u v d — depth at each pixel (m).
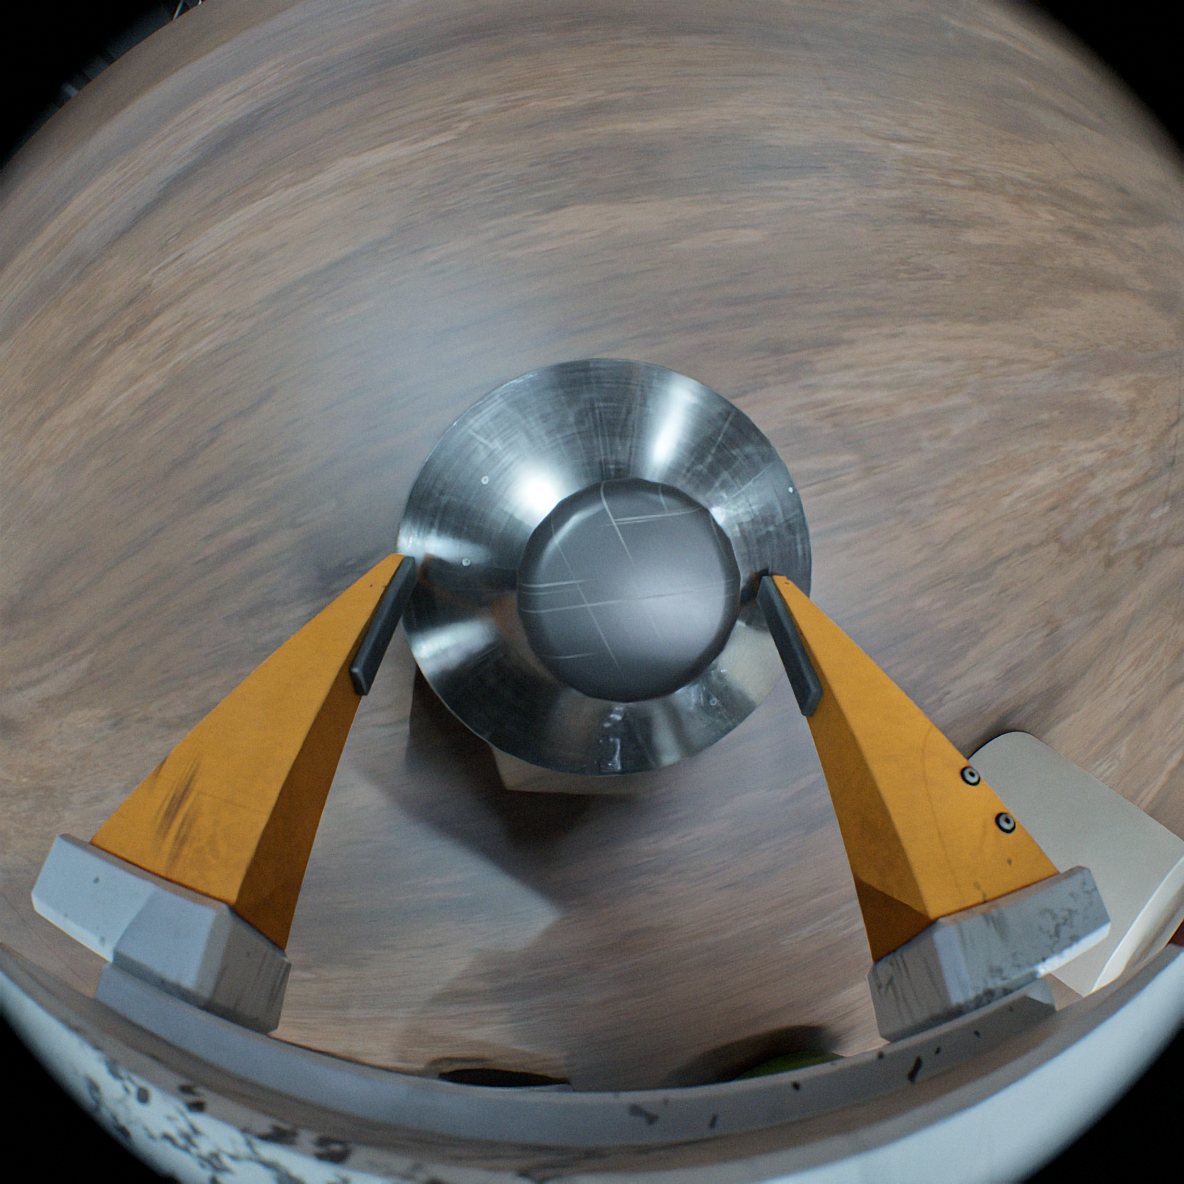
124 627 0.109
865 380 0.116
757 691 0.112
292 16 0.085
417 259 0.105
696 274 0.111
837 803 0.066
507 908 0.125
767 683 0.112
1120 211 0.115
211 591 0.110
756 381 0.114
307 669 0.068
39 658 0.106
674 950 0.131
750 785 0.126
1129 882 0.060
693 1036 0.138
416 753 0.119
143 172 0.090
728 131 0.106
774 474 0.106
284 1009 0.127
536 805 0.122
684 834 0.126
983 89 0.105
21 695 0.107
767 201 0.109
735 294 0.112
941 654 0.126
